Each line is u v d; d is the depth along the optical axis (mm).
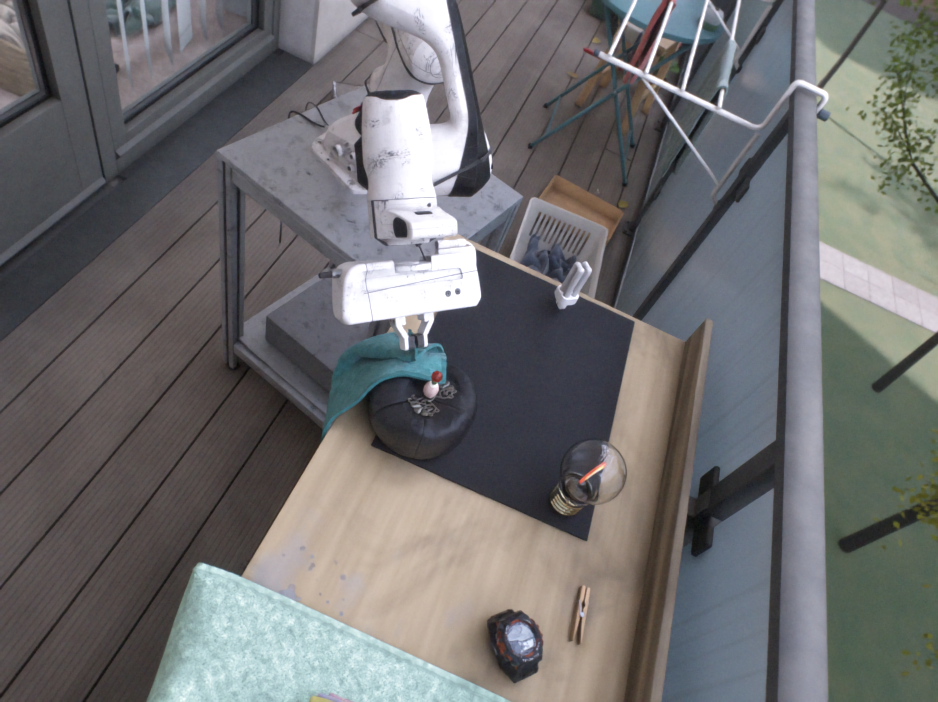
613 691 794
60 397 1687
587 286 2300
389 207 792
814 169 1197
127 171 2187
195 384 1813
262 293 2055
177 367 1828
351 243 1246
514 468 931
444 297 866
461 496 887
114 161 2118
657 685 742
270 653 710
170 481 1643
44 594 1428
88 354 1776
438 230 767
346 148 1312
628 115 3053
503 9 3619
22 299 1815
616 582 878
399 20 798
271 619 730
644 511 956
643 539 928
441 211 803
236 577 744
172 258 2035
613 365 1101
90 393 1715
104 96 1947
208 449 1718
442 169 869
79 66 1800
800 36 1572
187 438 1719
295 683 701
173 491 1631
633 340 1155
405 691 727
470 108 856
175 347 1862
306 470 847
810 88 1371
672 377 1129
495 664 774
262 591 744
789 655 623
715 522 916
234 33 2586
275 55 2789
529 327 1097
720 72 1562
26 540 1478
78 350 1775
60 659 1370
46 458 1592
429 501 870
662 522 920
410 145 778
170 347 1857
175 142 2327
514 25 3548
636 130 3270
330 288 1818
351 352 953
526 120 3043
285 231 2230
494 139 2884
